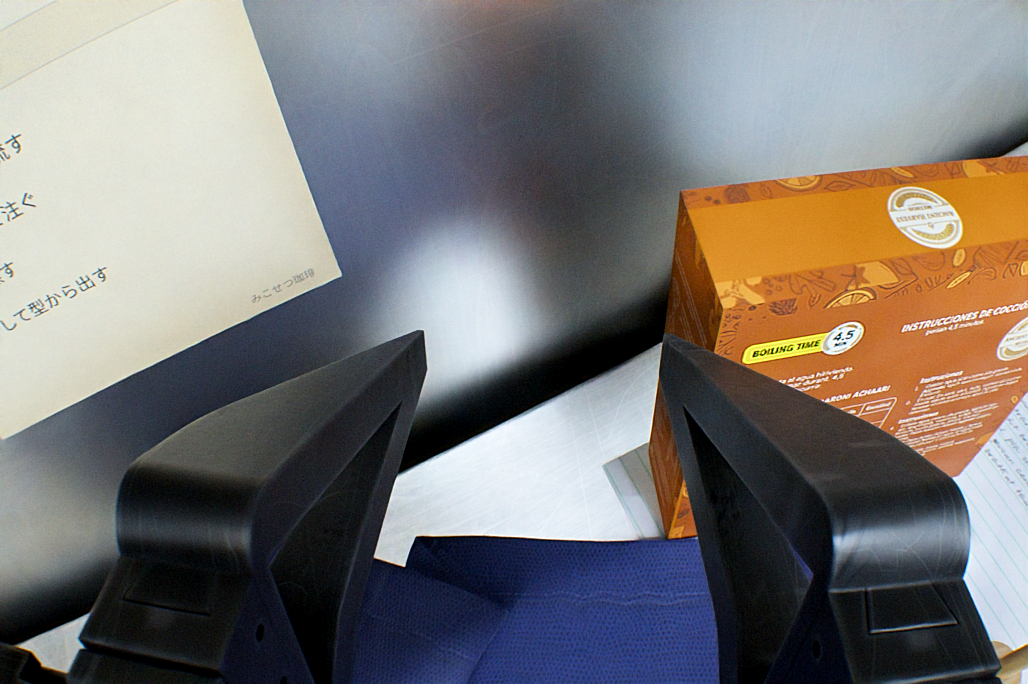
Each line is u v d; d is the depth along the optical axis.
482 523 0.254
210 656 0.064
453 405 0.282
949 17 0.256
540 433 0.274
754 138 0.253
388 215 0.201
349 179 0.186
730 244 0.151
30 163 0.138
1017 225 0.145
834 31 0.231
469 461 0.270
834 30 0.230
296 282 0.201
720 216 0.157
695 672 0.209
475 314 0.250
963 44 0.274
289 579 0.106
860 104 0.269
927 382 0.175
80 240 0.157
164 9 0.131
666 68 0.209
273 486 0.078
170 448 0.082
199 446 0.083
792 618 0.098
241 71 0.150
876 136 0.292
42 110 0.131
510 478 0.264
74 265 0.161
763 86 0.235
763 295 0.141
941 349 0.162
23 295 0.158
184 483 0.075
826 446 0.083
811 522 0.073
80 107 0.136
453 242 0.221
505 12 0.172
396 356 0.126
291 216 0.185
